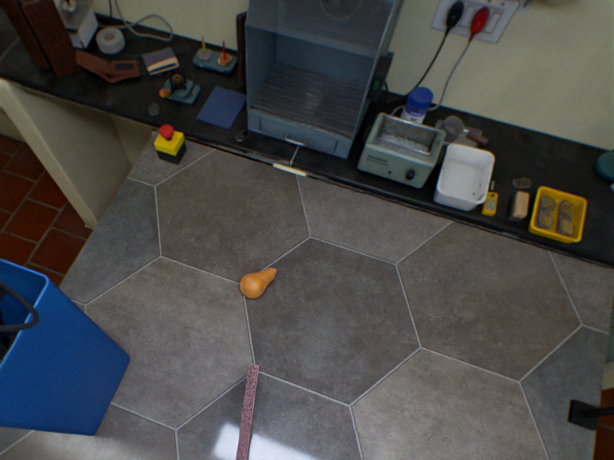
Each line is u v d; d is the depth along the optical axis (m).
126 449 0.787
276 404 0.811
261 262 0.918
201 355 0.848
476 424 0.791
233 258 0.923
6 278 0.583
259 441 0.788
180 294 0.895
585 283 0.886
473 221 0.997
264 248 0.930
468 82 1.028
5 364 0.464
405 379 0.823
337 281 0.899
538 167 1.034
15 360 0.479
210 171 1.005
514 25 0.884
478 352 0.839
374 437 0.786
